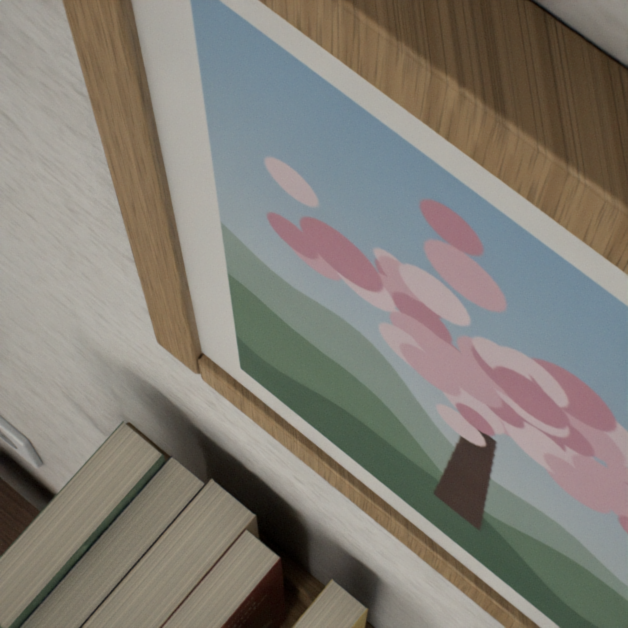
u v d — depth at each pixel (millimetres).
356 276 407
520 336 360
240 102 368
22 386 1187
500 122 277
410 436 488
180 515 804
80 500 795
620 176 273
